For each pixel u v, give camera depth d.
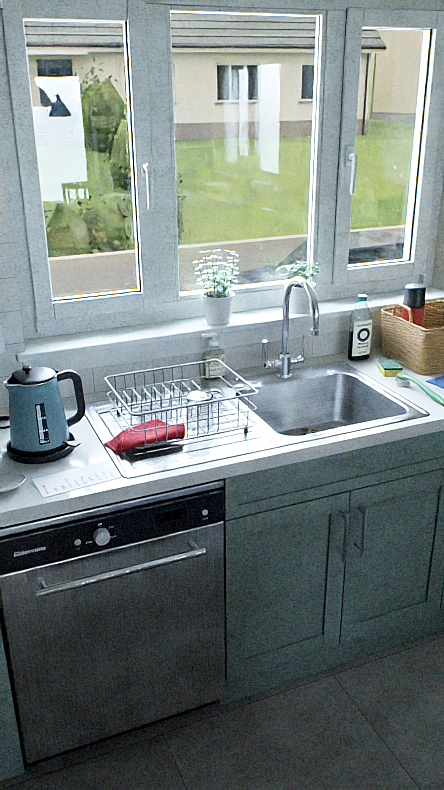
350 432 2.029
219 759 2.104
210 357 2.362
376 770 2.065
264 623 2.166
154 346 2.330
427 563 2.360
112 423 2.109
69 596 1.824
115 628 1.919
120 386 2.340
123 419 2.129
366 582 2.278
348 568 2.211
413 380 2.291
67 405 2.222
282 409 2.406
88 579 1.758
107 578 1.775
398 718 2.234
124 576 1.868
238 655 2.161
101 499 1.754
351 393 2.451
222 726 2.212
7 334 2.134
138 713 2.063
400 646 2.522
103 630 1.906
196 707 2.266
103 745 2.152
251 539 2.025
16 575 1.741
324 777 2.046
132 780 2.042
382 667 2.431
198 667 2.090
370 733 2.183
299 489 2.028
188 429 2.016
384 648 2.499
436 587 2.411
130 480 1.792
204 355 2.401
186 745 2.150
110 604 1.884
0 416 2.123
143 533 1.838
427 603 2.423
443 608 2.467
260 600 2.125
